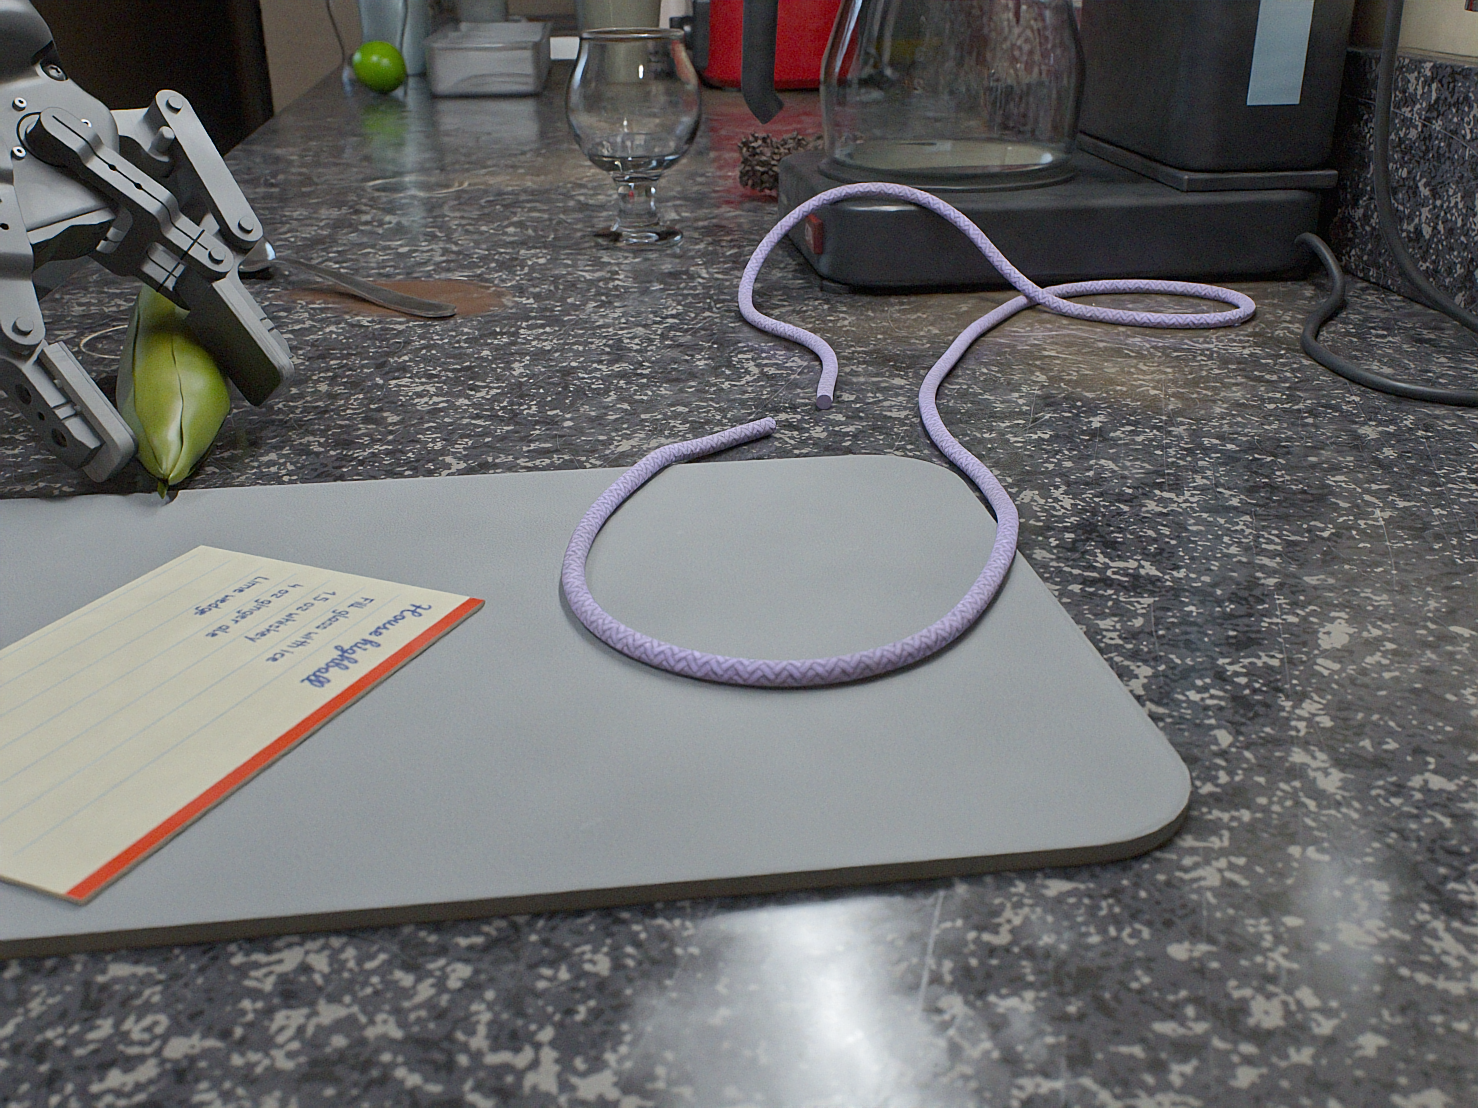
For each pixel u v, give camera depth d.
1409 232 0.634
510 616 0.345
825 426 0.485
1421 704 0.312
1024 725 0.297
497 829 0.264
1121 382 0.529
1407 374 0.536
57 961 0.238
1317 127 0.646
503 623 0.342
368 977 0.234
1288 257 0.665
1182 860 0.261
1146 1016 0.224
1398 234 0.558
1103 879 0.256
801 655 0.326
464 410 0.504
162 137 0.471
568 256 0.733
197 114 6.341
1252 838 0.267
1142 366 0.547
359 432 0.483
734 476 0.431
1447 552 0.386
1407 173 0.633
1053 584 0.369
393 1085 0.212
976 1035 0.221
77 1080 0.213
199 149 0.477
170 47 5.938
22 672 0.318
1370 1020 0.223
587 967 0.235
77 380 0.413
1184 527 0.403
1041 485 0.434
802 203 0.694
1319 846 0.265
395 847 0.259
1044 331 0.595
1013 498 0.424
